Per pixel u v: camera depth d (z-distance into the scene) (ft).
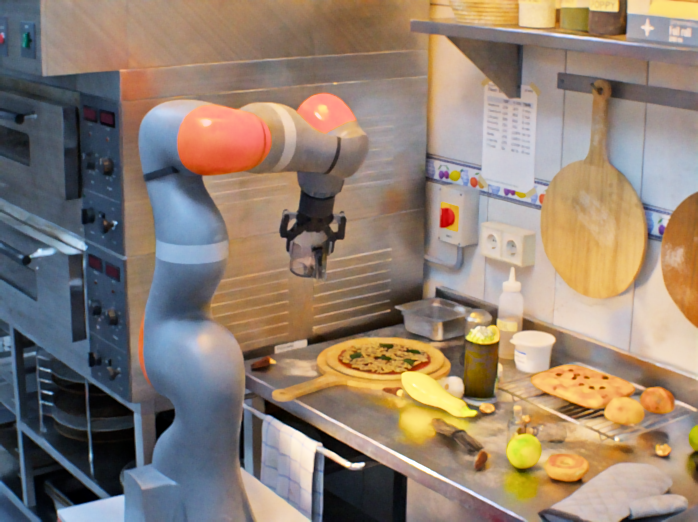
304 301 10.216
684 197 8.690
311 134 7.680
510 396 9.088
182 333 7.241
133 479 7.400
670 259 8.677
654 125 8.817
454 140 10.640
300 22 9.602
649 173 8.925
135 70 8.795
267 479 9.157
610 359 9.369
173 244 7.086
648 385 9.084
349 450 11.320
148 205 9.103
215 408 7.206
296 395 9.040
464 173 10.597
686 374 8.770
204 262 7.117
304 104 8.043
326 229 8.557
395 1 10.147
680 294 8.641
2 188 11.000
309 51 9.715
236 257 9.698
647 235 9.029
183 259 7.091
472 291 10.735
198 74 9.131
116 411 11.254
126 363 9.303
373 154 10.333
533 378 8.996
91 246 9.520
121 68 8.721
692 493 7.453
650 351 9.160
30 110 9.835
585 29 8.419
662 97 8.681
